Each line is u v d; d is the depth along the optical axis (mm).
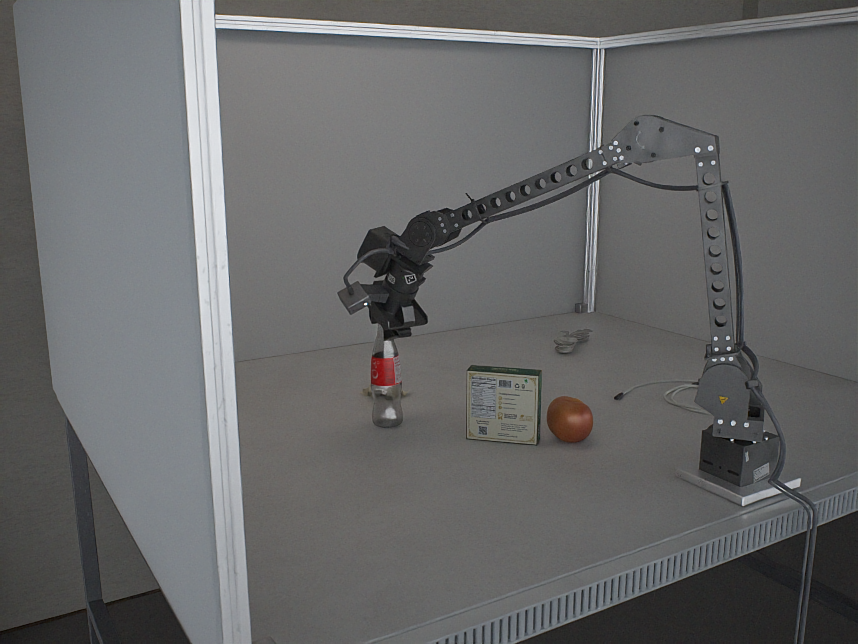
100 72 989
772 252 2013
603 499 1290
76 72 1126
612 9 2835
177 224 771
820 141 1869
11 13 1928
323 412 1687
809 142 1893
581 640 2154
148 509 1061
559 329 2358
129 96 875
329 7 2322
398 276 1468
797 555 2569
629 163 1301
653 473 1385
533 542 1158
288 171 2022
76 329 1414
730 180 2092
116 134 953
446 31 2130
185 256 761
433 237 1417
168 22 718
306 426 1609
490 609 1004
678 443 1514
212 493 807
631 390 1816
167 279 829
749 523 1215
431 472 1394
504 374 1493
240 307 2027
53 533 2210
